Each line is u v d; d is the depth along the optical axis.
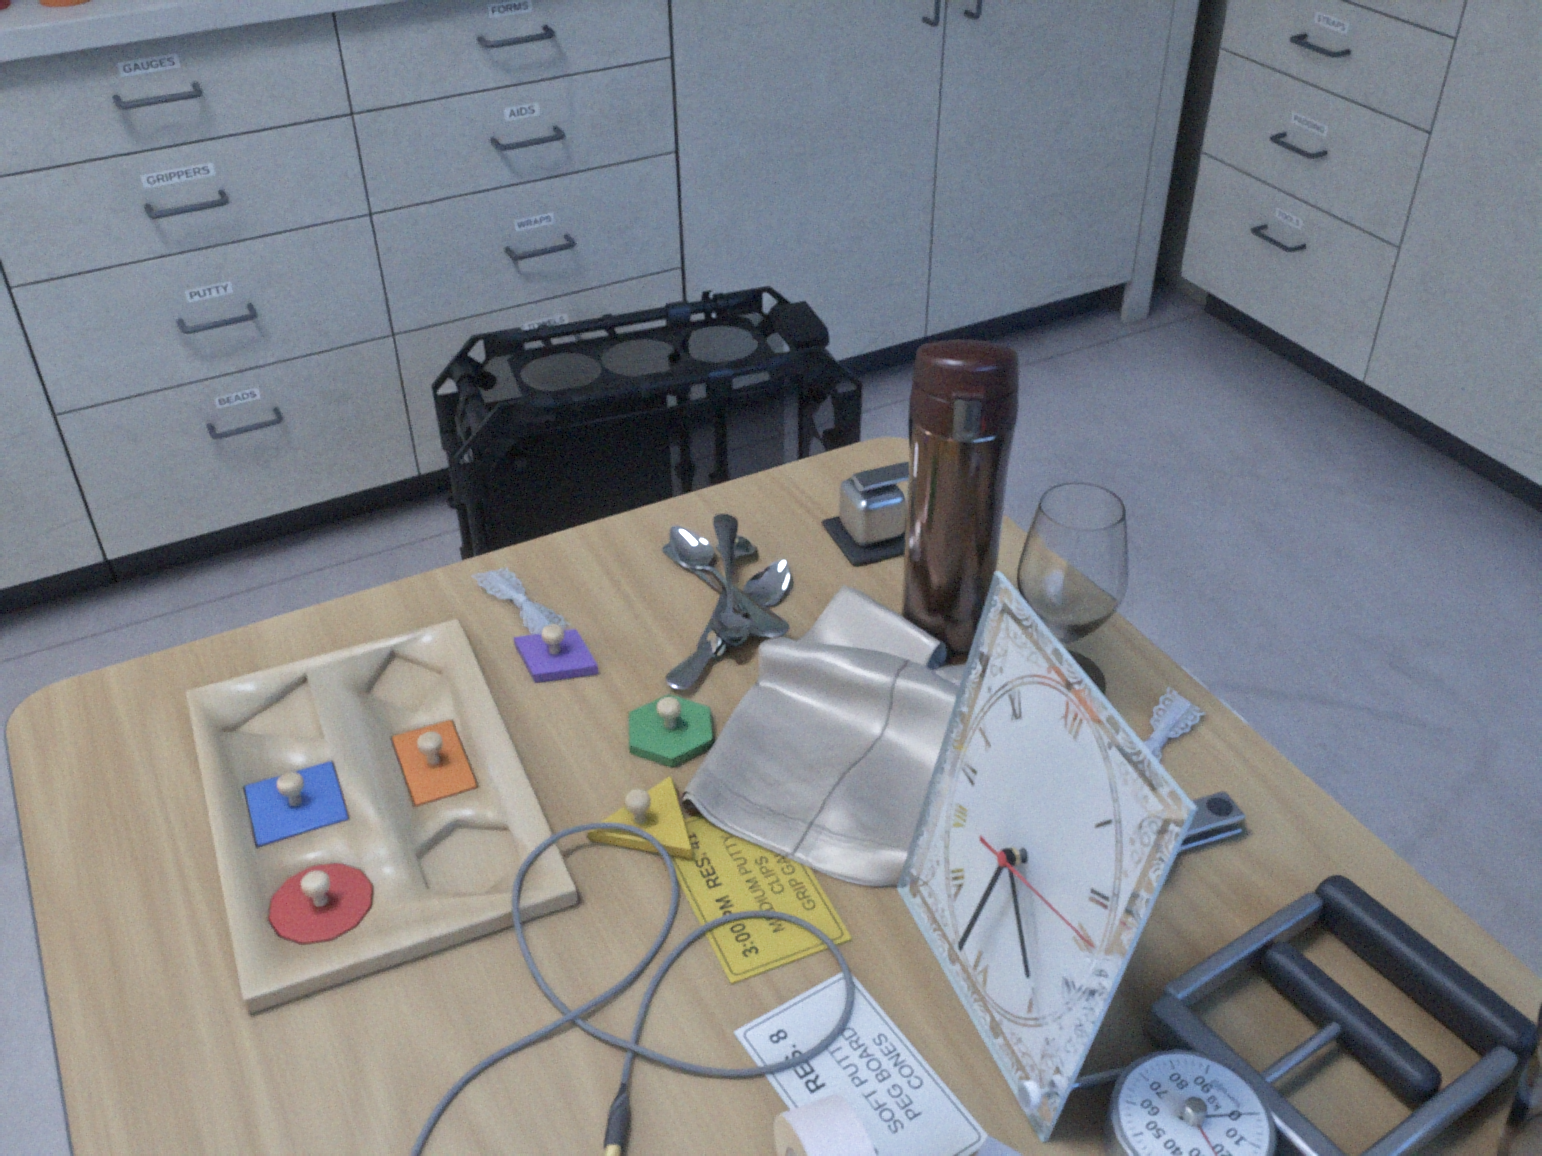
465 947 0.847
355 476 2.389
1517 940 1.782
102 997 0.822
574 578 1.125
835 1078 0.774
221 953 0.845
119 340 2.091
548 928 0.857
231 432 2.204
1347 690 2.145
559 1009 0.809
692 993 0.820
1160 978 0.824
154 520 2.266
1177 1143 0.711
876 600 1.099
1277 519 2.490
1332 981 0.791
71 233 1.983
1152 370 2.898
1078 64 2.628
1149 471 2.611
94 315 2.056
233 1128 0.756
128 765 0.969
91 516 2.292
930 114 2.536
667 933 0.853
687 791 0.917
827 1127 0.664
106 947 0.850
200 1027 0.806
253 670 1.044
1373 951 0.818
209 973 0.834
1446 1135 0.745
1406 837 1.917
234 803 0.921
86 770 0.965
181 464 2.237
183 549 2.410
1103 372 2.894
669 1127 0.754
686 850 0.890
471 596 1.109
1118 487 2.572
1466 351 2.433
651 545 1.158
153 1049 0.795
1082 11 2.569
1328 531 2.460
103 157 1.960
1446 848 1.901
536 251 2.281
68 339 2.057
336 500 2.494
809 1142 0.658
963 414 0.903
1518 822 1.935
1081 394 2.828
